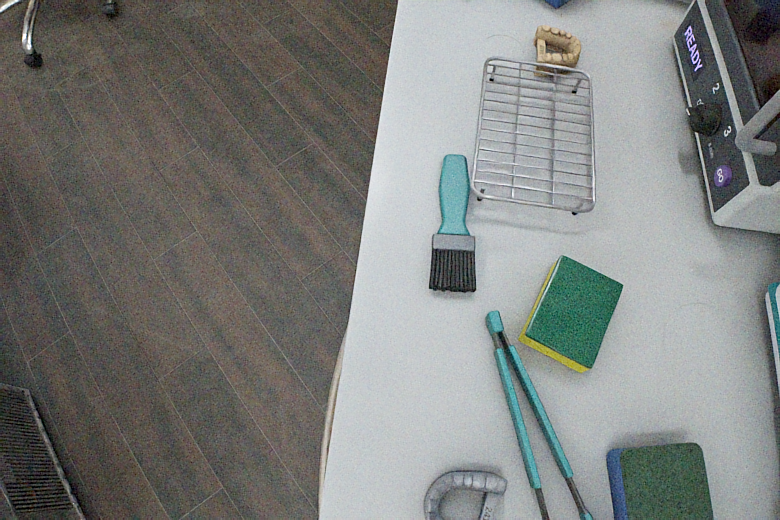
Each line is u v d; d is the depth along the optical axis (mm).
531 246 414
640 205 431
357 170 1411
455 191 422
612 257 410
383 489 337
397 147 455
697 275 404
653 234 419
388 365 373
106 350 1193
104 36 1651
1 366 1169
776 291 367
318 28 1647
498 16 528
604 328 360
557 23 525
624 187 438
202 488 1067
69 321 1222
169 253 1302
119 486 1063
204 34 1641
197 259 1295
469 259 395
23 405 1068
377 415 358
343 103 1511
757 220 391
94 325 1219
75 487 1057
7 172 1415
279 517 1045
